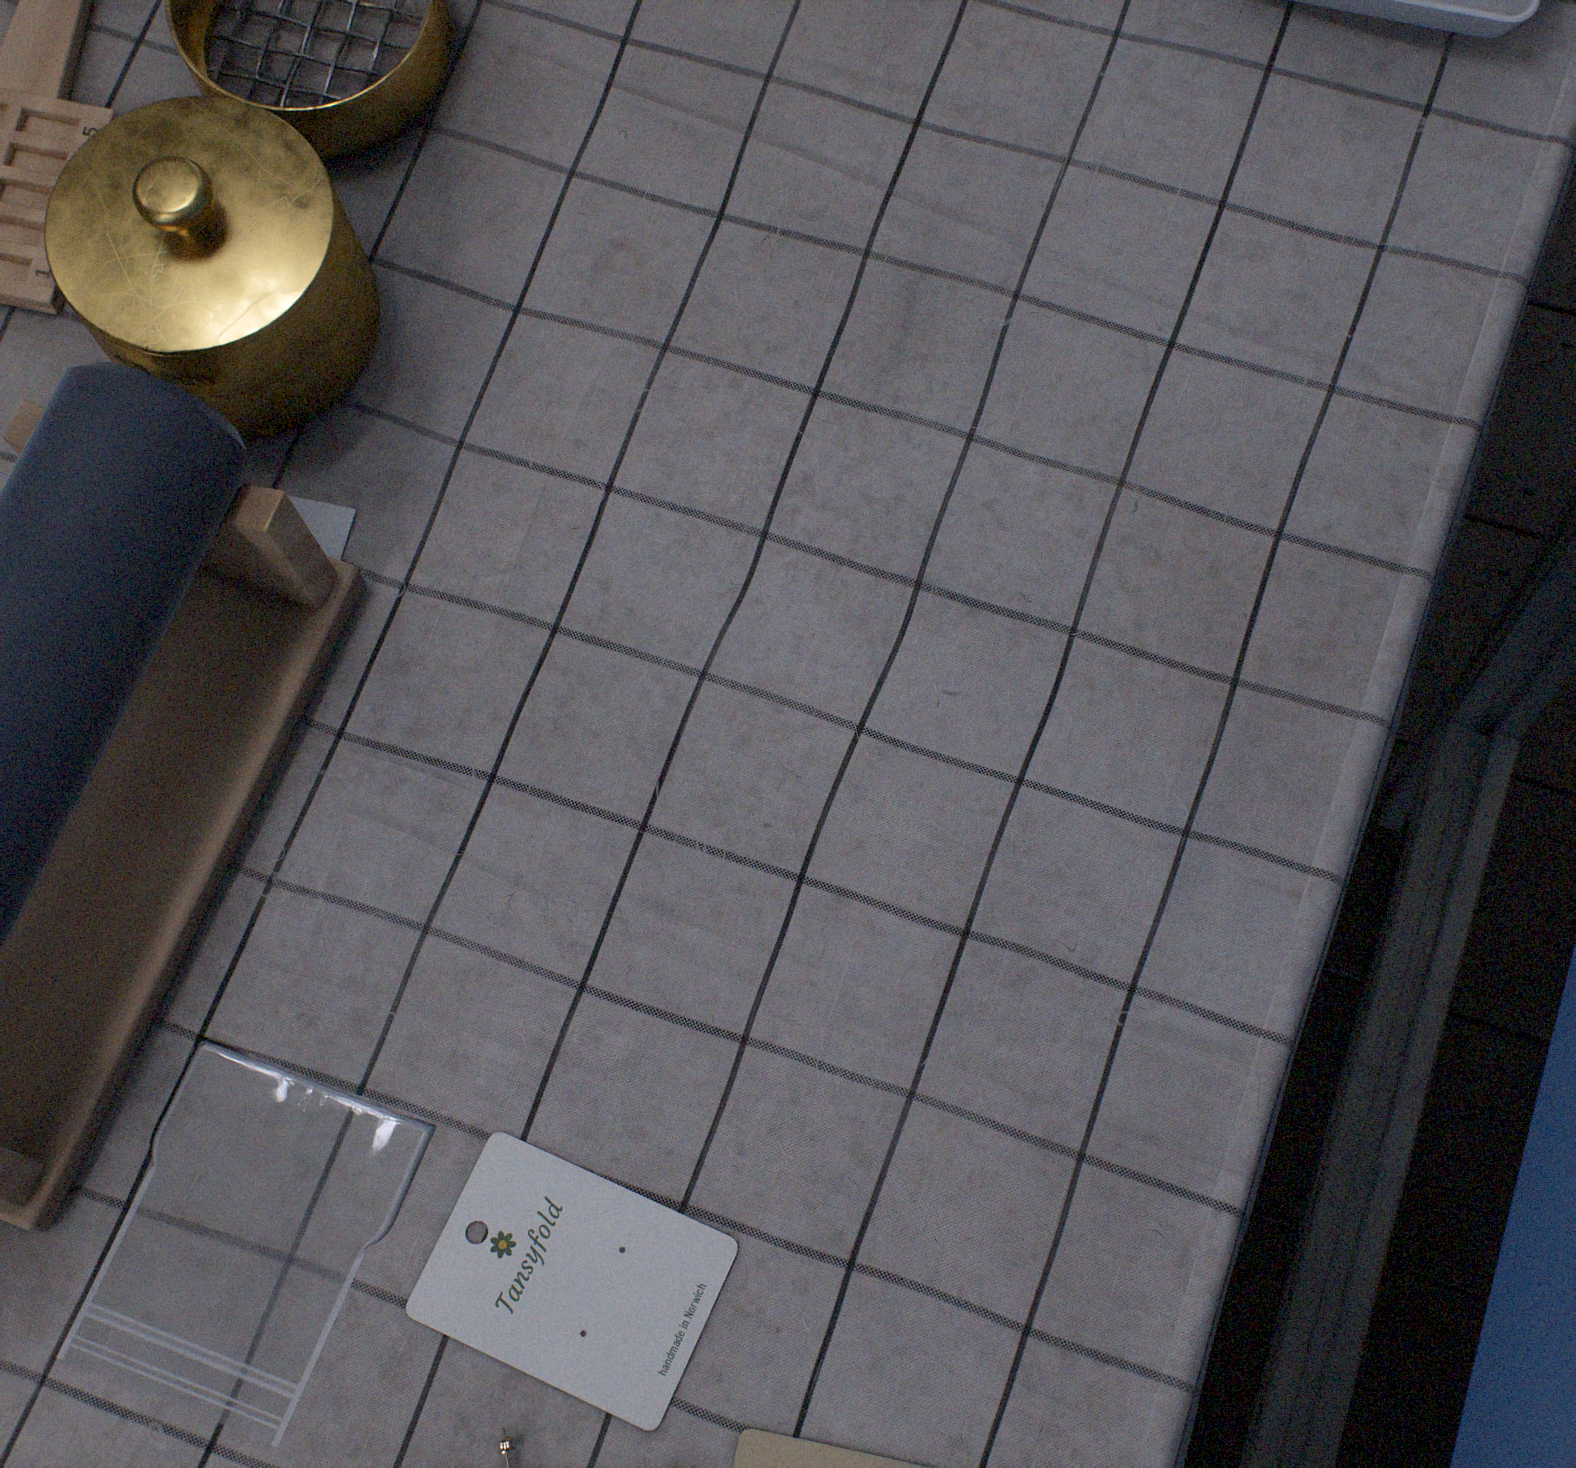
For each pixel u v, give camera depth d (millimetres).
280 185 642
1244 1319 1321
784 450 672
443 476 675
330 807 647
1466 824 1180
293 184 642
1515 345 1488
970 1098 614
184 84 718
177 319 632
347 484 676
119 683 579
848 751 644
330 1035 628
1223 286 680
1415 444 662
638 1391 596
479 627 661
